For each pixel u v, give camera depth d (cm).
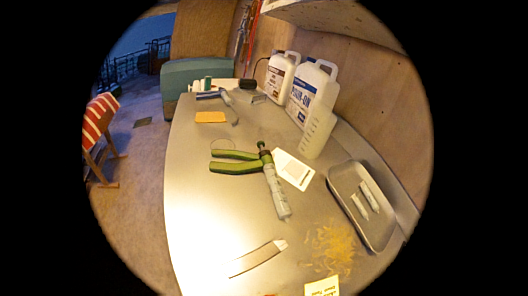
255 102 61.3
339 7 15.3
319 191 31.0
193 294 9.4
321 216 25.5
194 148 34.5
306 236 21.7
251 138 42.0
